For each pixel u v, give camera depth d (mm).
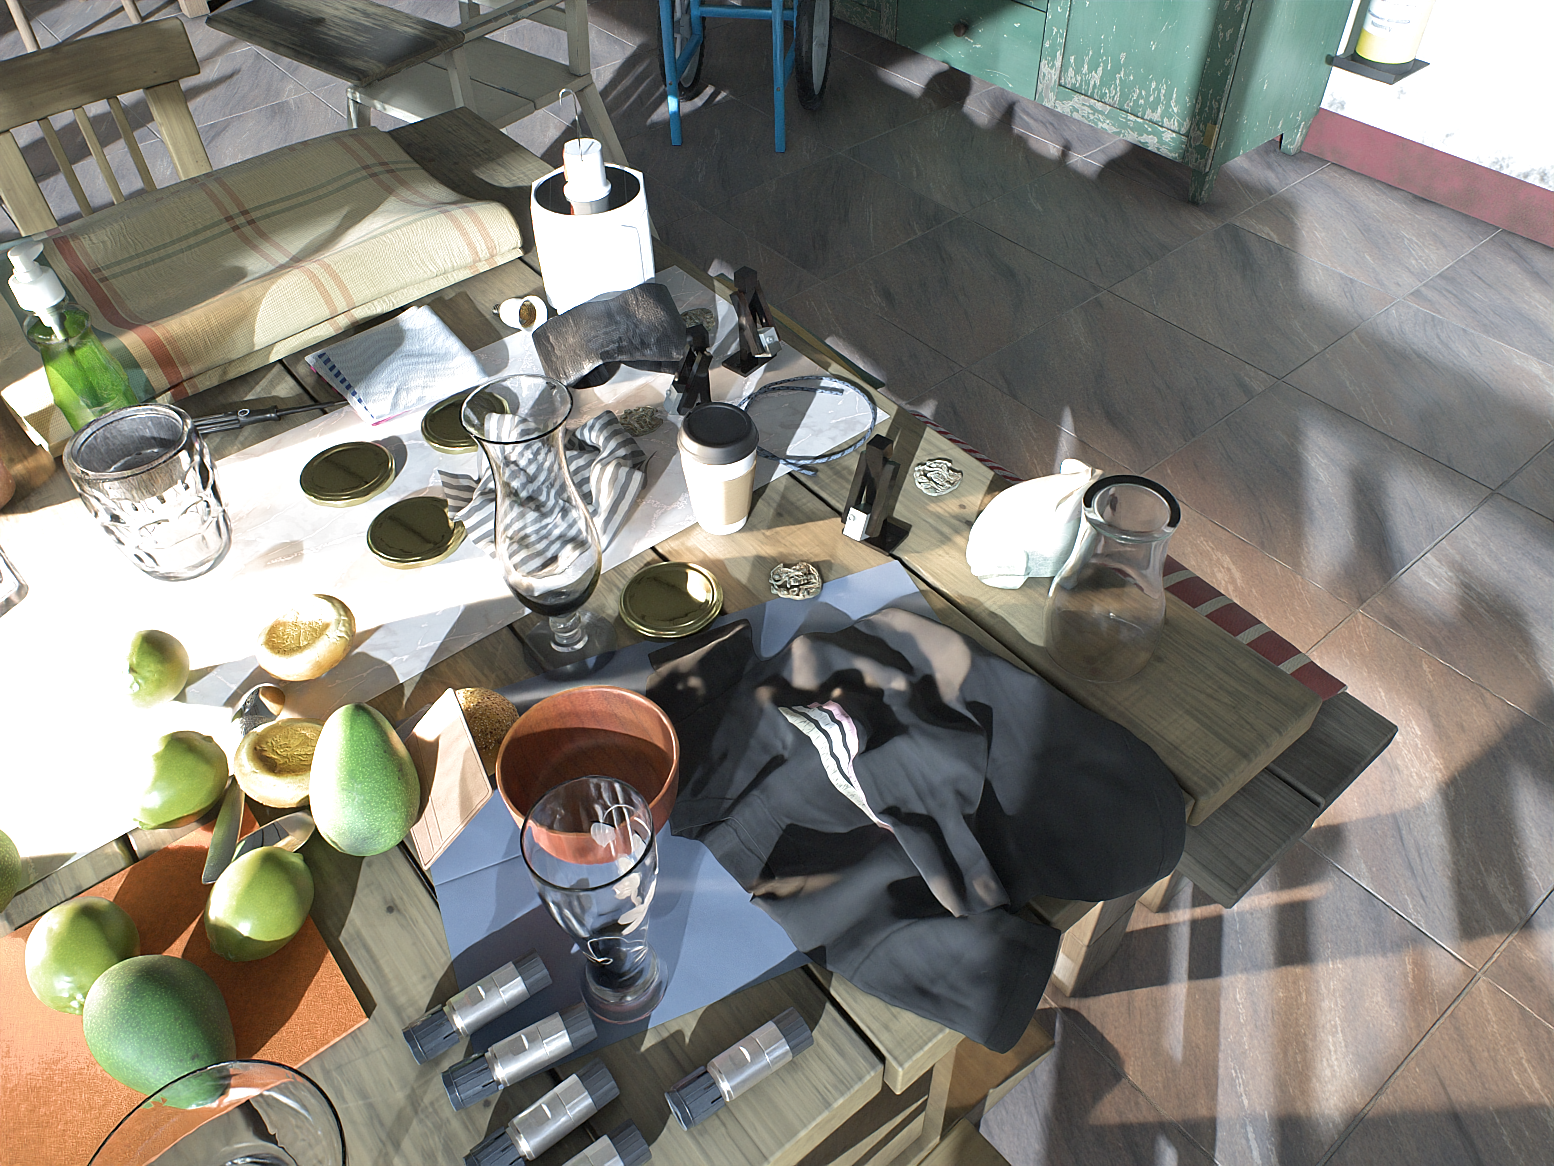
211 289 1224
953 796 794
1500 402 2331
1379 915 1578
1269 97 2797
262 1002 729
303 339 1213
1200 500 2157
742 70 3528
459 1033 701
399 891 784
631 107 3372
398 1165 663
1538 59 2564
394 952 753
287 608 914
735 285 1124
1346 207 2874
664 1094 687
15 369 1130
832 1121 692
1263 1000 1501
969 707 853
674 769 764
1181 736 854
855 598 957
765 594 964
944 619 940
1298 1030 1474
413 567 993
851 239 2831
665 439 1106
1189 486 2184
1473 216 2826
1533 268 2664
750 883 778
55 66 1606
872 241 2822
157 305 1216
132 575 998
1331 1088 1424
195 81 3580
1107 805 802
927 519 1021
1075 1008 1501
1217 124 2717
